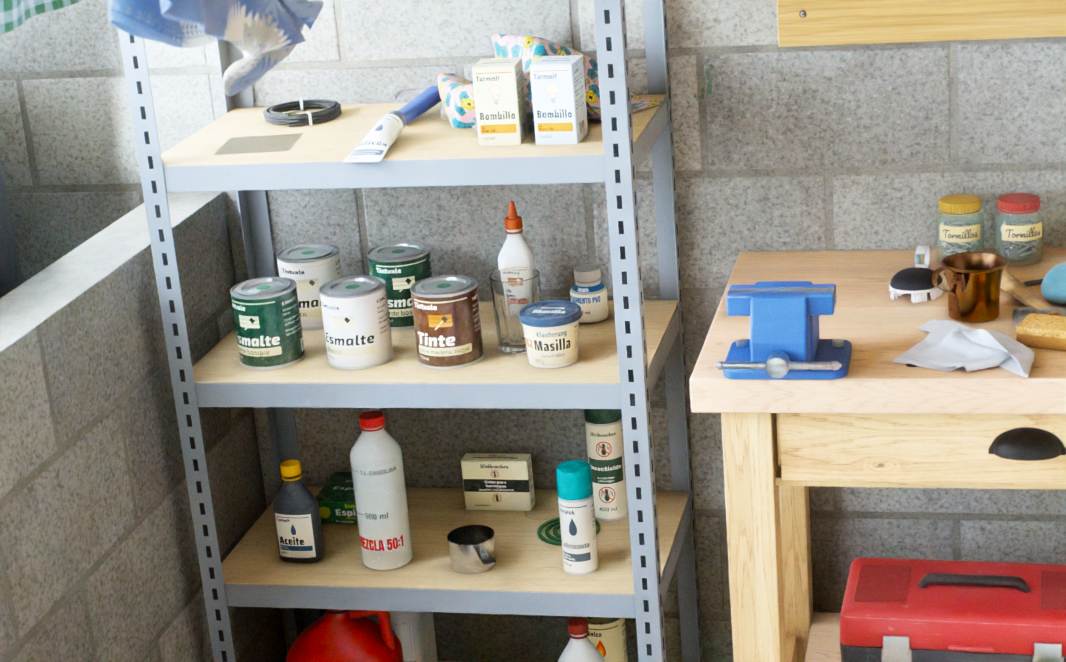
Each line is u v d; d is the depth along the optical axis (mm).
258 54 2080
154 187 2881
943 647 2866
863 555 3286
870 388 2541
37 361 2646
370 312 2958
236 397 2977
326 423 3417
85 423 2789
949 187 3038
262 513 3481
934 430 2602
